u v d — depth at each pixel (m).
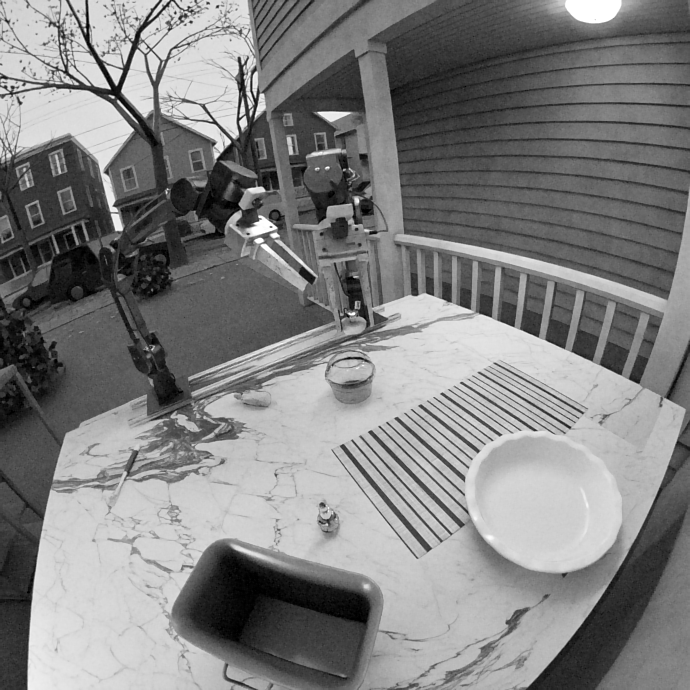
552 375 0.706
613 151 1.265
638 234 1.361
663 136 0.954
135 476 0.586
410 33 1.283
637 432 0.490
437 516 0.454
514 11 0.892
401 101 2.493
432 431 0.618
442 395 0.710
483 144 2.061
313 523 0.475
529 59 1.364
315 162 0.412
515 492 0.452
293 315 3.352
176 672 0.260
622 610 0.451
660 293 1.362
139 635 0.299
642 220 1.299
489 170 2.141
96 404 2.317
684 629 0.191
